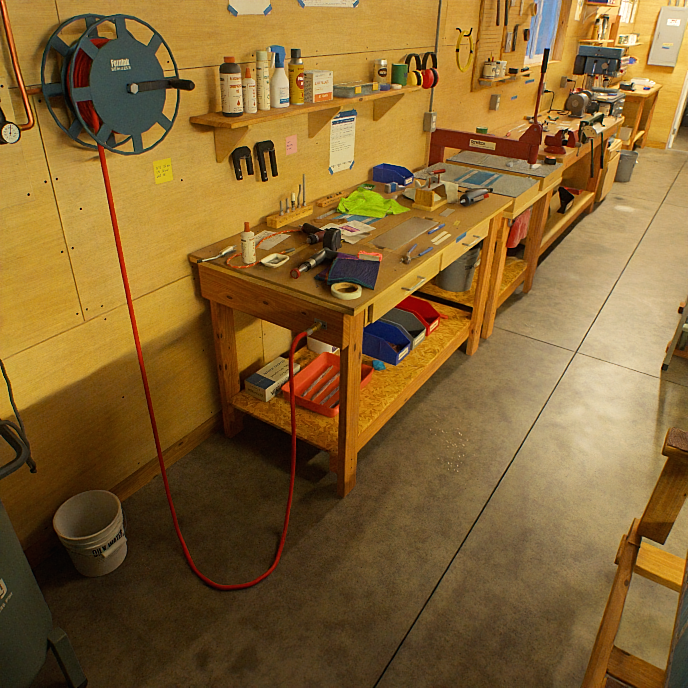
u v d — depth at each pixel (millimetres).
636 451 2559
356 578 1962
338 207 2549
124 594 1879
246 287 2011
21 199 1515
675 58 7704
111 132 1557
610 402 2876
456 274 3409
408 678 1667
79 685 1592
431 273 2325
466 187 3016
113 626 1779
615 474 2429
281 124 2334
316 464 2444
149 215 1918
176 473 2374
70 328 1798
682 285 4139
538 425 2706
